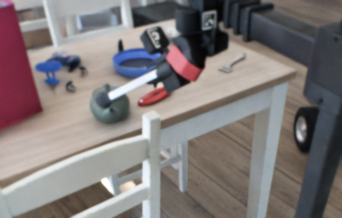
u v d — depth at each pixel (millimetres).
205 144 2386
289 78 1343
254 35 710
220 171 2186
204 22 768
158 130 839
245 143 2393
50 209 1271
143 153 863
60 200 1304
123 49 1420
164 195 2035
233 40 3673
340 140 605
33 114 1116
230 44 1522
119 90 905
